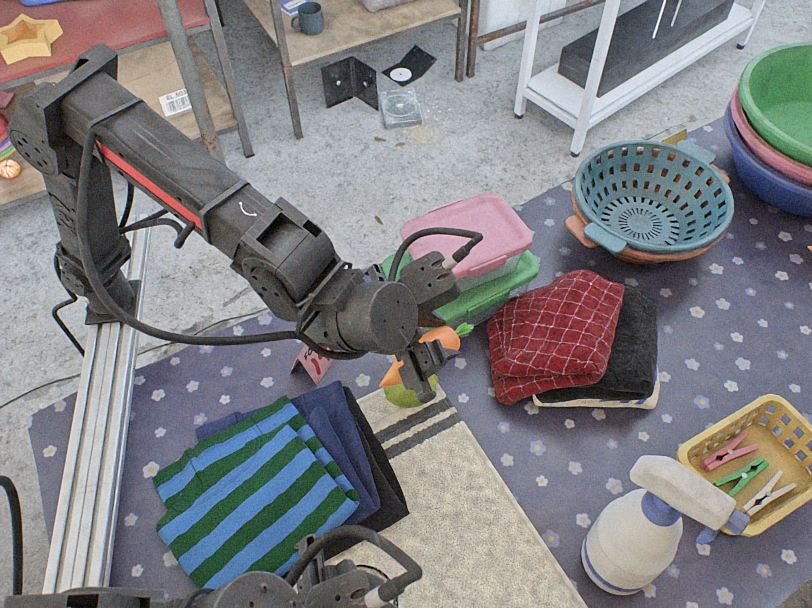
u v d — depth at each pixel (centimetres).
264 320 96.6
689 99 246.5
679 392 88.8
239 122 218.3
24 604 36.7
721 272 100.8
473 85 253.1
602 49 194.4
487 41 246.9
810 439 79.8
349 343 59.1
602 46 193.8
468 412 87.4
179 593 74.6
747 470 80.6
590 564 72.9
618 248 91.2
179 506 79.2
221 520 76.9
